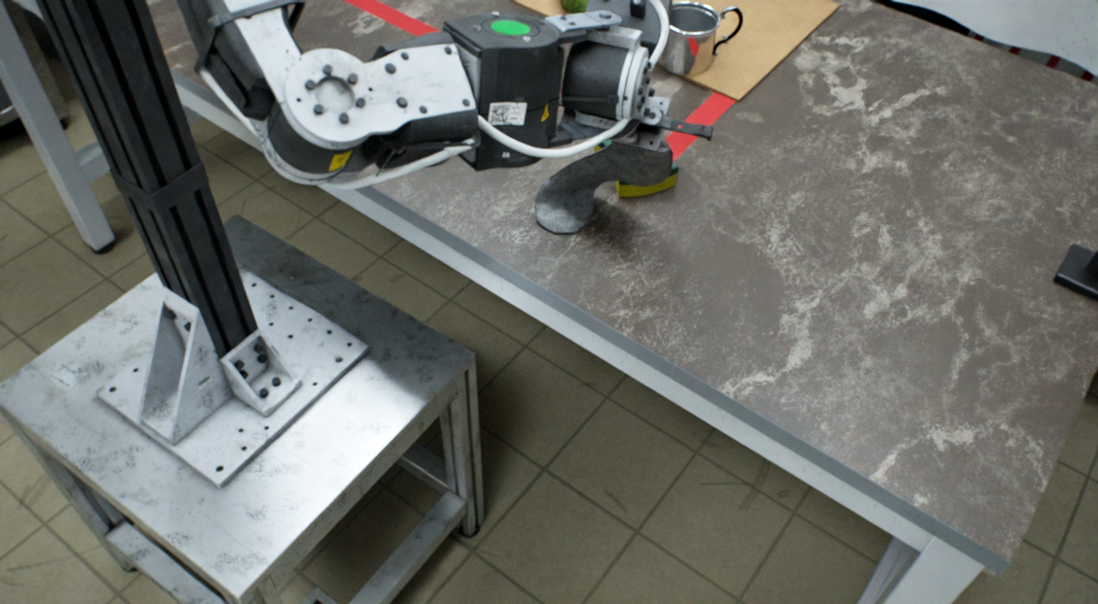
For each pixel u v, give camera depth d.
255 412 1.066
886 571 1.245
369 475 1.057
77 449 1.034
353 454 1.044
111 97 0.753
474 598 1.426
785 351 0.847
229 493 1.005
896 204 0.993
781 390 0.816
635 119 0.729
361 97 0.519
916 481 0.758
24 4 1.304
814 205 0.986
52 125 1.652
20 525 1.478
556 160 1.020
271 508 0.995
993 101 1.130
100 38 0.720
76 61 0.749
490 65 0.567
